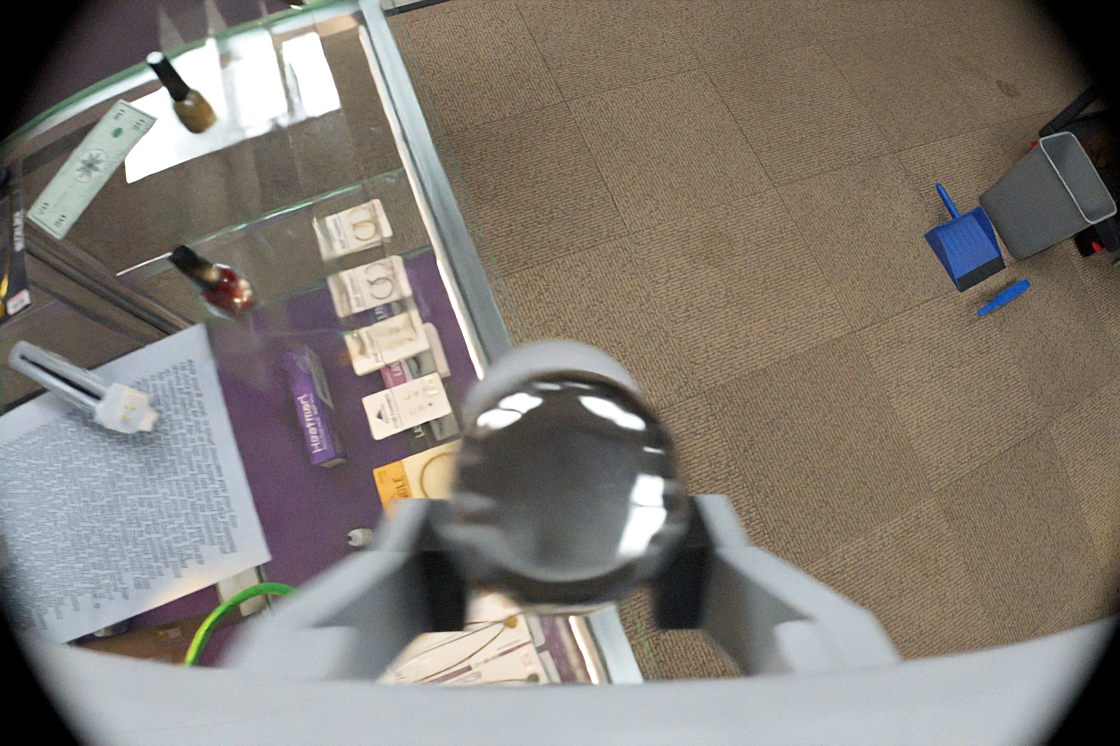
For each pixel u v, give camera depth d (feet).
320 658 0.199
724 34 5.751
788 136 5.419
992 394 4.810
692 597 0.283
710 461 4.465
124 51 4.260
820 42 5.845
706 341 4.747
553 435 0.218
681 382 4.631
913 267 5.110
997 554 4.402
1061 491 4.599
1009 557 4.401
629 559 0.218
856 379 4.749
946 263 5.092
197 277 1.000
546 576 0.217
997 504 4.525
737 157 5.296
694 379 4.646
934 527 4.432
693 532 0.282
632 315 4.766
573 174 5.110
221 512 1.294
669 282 4.875
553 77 5.411
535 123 5.240
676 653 4.049
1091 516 4.552
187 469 1.315
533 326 4.677
